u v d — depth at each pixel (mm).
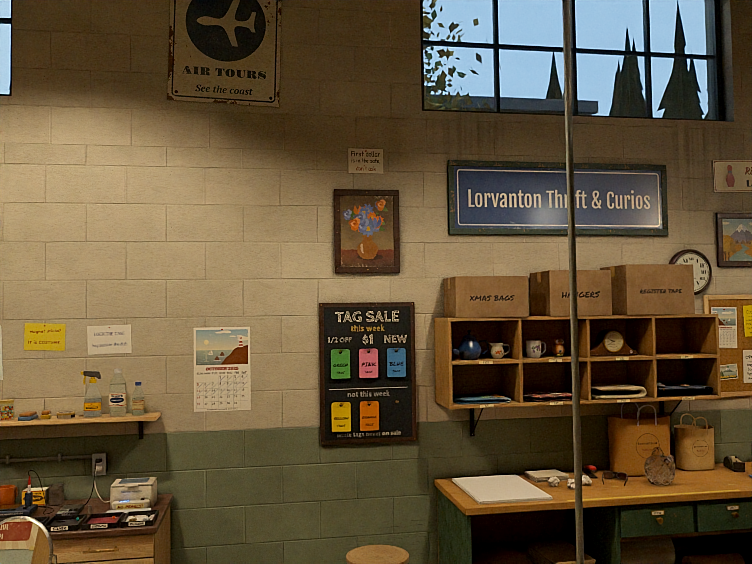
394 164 3940
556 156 4105
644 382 3918
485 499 3397
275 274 3802
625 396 3808
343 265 3851
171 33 3759
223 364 3733
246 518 3719
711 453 4015
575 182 4102
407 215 3939
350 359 3831
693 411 4180
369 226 3885
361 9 3947
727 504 3544
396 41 3973
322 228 3856
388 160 3935
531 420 4008
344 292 3860
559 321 4050
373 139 3926
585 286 3774
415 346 3914
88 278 3639
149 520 3097
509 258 4029
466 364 3649
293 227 3829
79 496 3585
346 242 3859
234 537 3705
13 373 3559
